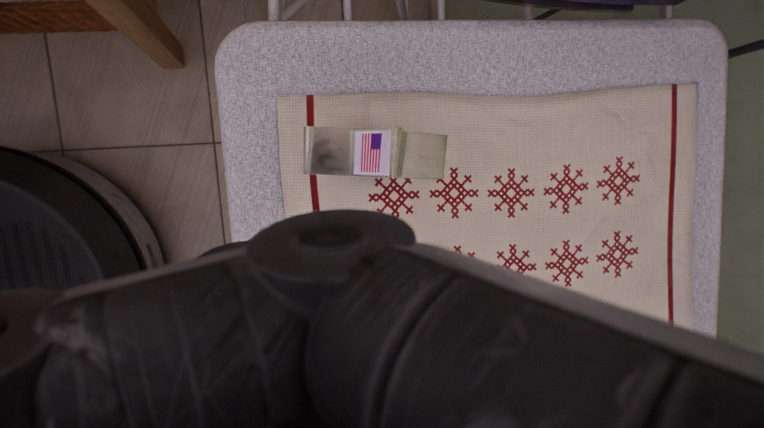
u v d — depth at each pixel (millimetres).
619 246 352
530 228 337
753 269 423
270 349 52
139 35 817
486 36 314
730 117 432
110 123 1075
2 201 783
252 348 52
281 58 292
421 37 306
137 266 907
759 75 403
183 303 51
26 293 56
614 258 353
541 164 332
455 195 323
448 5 1069
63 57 1041
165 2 1065
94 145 1074
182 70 1089
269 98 293
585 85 332
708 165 359
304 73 295
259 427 55
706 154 357
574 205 341
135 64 1069
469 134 319
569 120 332
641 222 353
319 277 53
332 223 66
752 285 425
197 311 51
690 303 370
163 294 52
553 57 325
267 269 55
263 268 56
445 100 313
